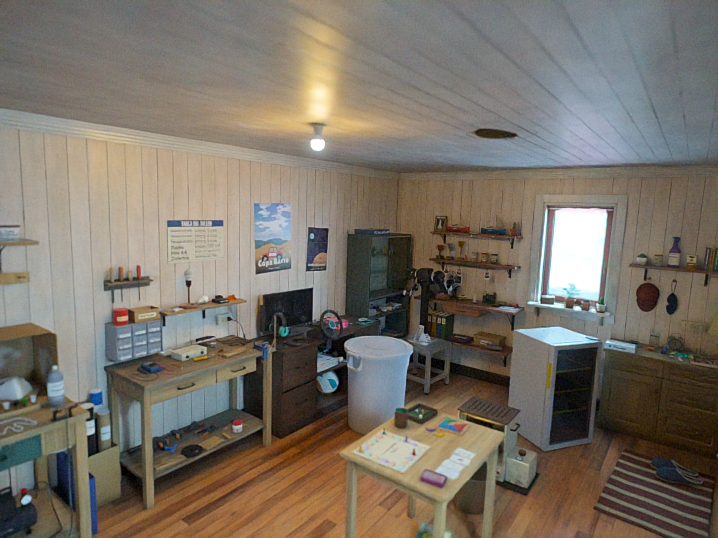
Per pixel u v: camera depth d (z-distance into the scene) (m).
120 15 1.088
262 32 1.168
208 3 1.010
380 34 1.154
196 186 3.236
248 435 3.585
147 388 2.563
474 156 3.556
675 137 2.453
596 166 3.967
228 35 1.194
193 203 3.231
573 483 3.084
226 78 1.601
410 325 5.446
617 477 3.155
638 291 3.920
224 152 3.370
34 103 2.123
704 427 3.439
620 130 2.307
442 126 2.358
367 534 2.534
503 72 1.428
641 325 3.999
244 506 2.736
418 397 4.428
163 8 1.042
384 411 3.578
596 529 2.636
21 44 1.318
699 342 3.759
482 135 2.583
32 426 2.019
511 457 3.029
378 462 2.033
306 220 4.184
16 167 2.378
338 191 4.510
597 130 2.329
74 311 2.678
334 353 4.161
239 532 2.517
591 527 2.652
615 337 4.130
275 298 3.714
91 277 2.732
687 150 2.892
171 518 2.611
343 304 4.771
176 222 3.134
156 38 1.233
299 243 4.142
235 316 3.640
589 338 3.564
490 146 3.000
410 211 5.313
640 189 3.918
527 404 3.633
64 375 2.669
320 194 4.301
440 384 4.781
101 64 1.485
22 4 1.046
